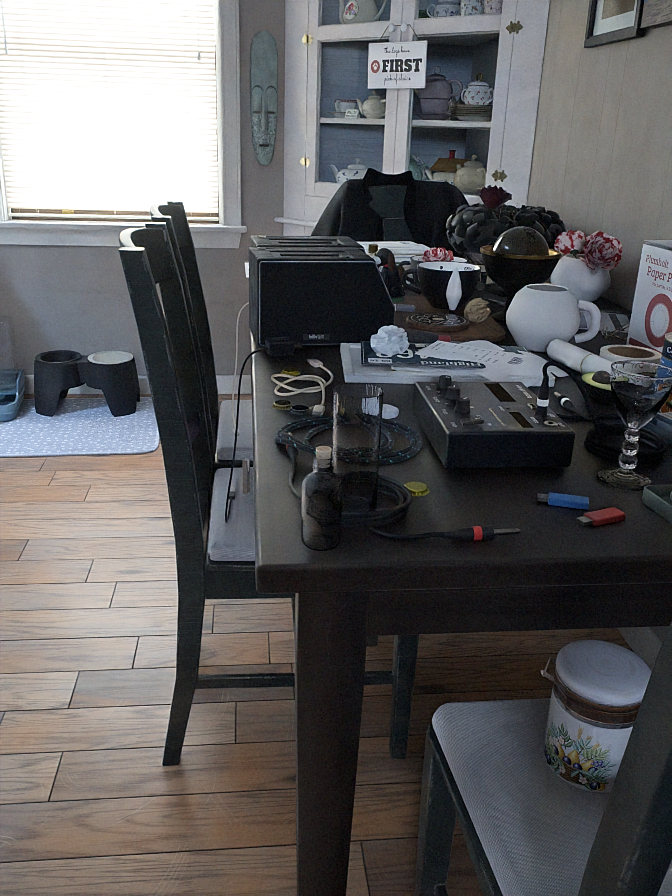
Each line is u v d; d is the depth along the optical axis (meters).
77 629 1.966
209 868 1.348
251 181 3.402
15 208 3.398
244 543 1.422
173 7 3.153
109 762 1.563
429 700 1.763
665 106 1.813
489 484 0.954
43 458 2.945
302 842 0.958
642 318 1.536
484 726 1.004
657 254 1.480
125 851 1.374
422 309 1.804
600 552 0.807
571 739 0.901
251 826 1.432
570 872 0.809
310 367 1.392
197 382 1.642
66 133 3.277
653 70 1.865
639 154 1.934
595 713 0.873
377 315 1.506
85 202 3.380
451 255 1.975
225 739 1.631
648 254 1.509
